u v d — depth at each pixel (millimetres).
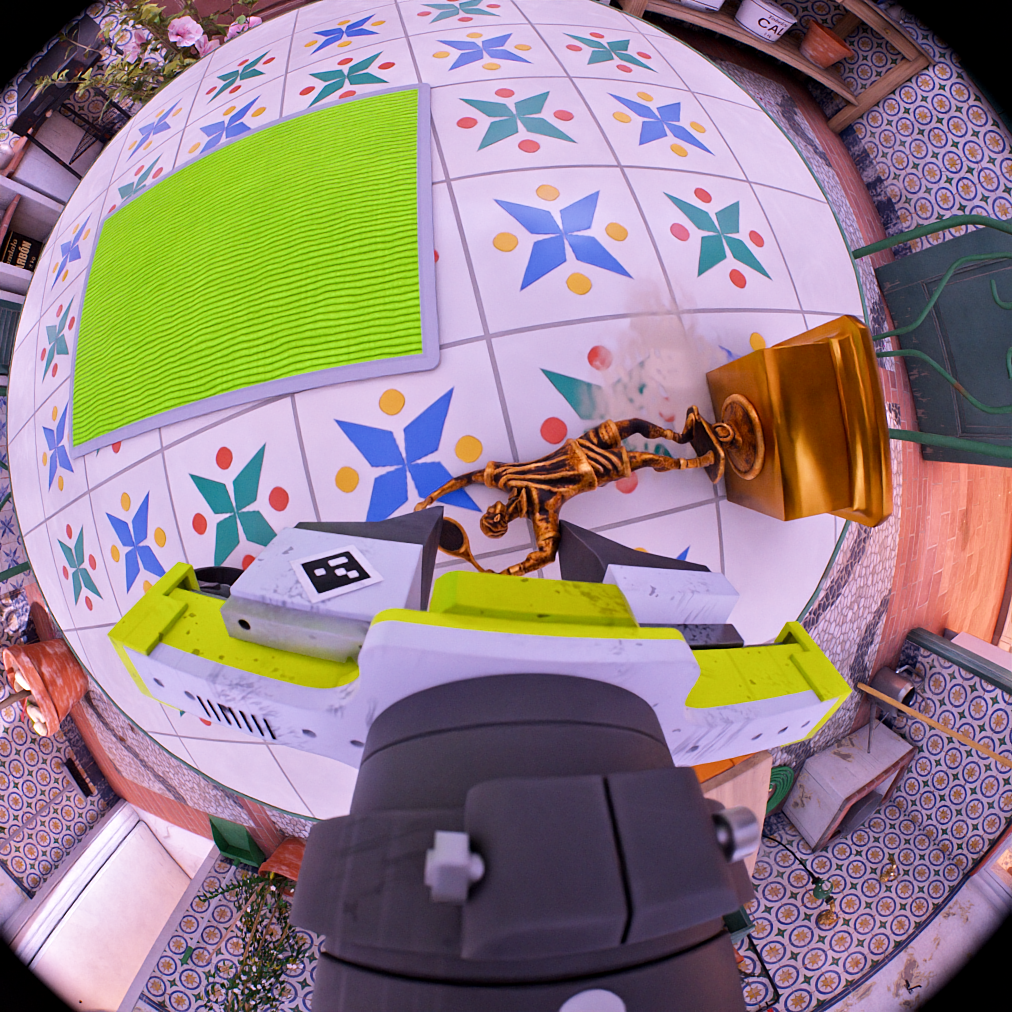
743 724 63
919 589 998
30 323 139
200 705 59
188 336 155
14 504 163
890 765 787
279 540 83
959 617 1060
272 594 66
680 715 58
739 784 252
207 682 55
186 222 142
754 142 141
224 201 142
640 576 91
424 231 153
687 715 62
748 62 612
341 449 170
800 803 1029
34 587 902
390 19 115
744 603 187
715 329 165
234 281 152
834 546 184
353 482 172
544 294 162
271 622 61
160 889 914
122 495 168
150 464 167
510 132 145
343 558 81
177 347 155
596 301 163
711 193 151
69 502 167
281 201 145
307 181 144
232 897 814
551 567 180
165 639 59
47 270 131
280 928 739
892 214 665
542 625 56
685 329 165
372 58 126
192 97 115
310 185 144
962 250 336
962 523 968
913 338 754
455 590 58
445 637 51
